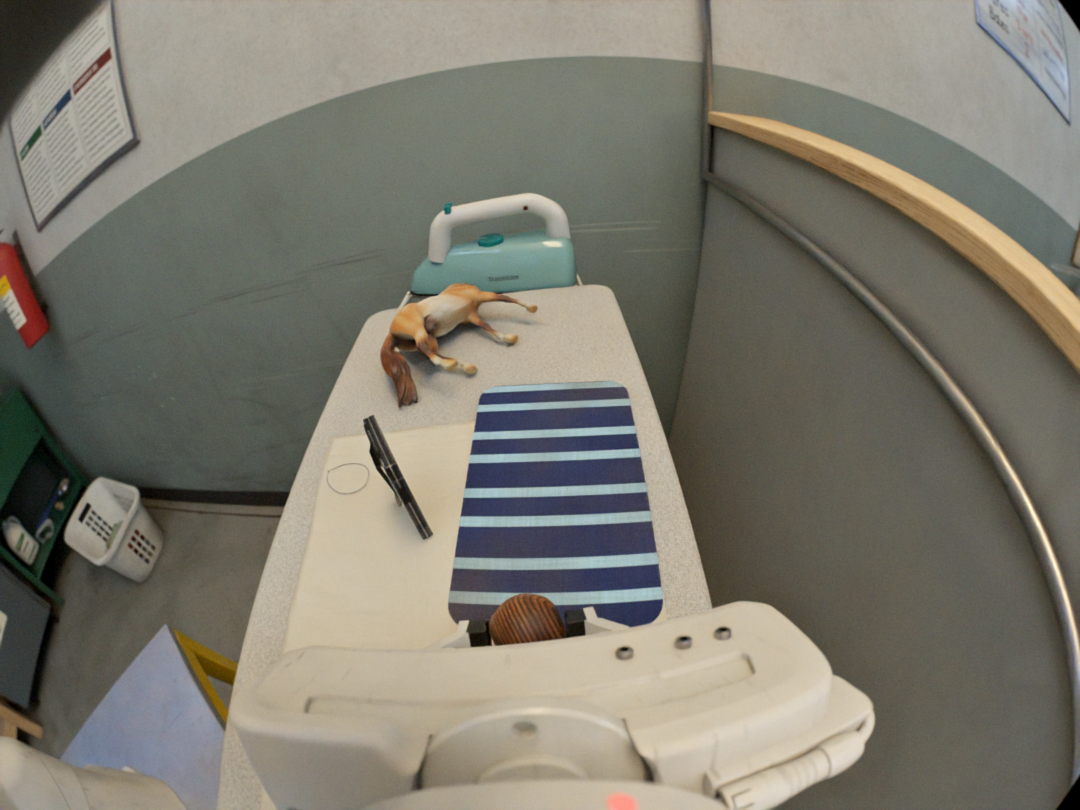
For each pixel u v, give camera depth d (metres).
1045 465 0.107
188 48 0.411
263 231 0.722
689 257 0.789
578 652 0.129
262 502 1.421
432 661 0.131
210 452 1.220
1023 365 0.131
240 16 0.401
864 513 0.344
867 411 0.342
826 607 0.397
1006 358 0.149
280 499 1.398
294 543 0.327
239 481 1.333
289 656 0.125
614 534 0.301
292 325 0.888
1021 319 0.128
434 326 0.483
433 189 0.697
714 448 0.818
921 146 0.511
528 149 0.650
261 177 0.641
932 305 0.229
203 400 1.048
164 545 1.299
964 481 0.198
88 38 0.264
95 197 0.565
